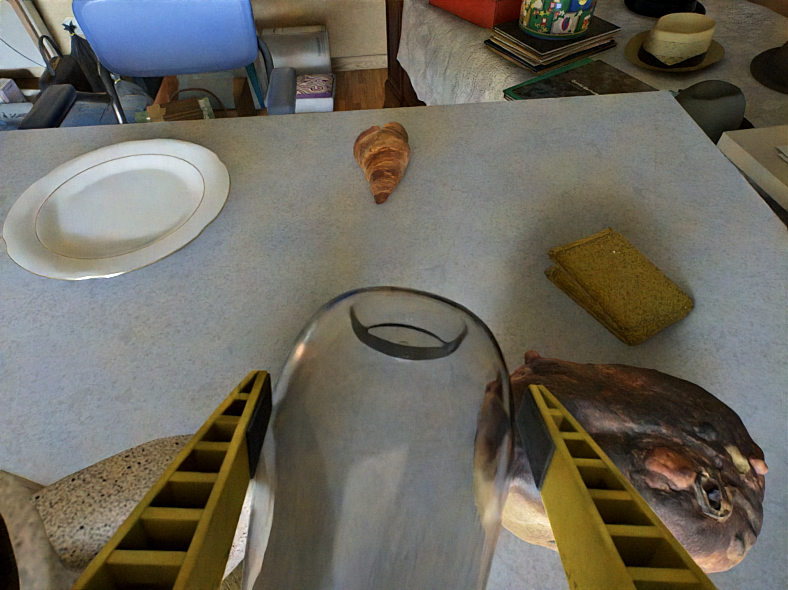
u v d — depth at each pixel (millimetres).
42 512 134
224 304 486
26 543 128
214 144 673
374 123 694
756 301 467
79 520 134
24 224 547
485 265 509
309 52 2465
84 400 422
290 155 650
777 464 368
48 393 427
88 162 622
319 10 2411
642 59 1399
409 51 1758
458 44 1563
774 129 1034
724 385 411
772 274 488
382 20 2471
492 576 326
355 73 2629
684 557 96
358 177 614
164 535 98
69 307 490
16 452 393
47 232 545
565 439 126
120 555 88
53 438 400
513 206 568
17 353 456
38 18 2298
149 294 498
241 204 587
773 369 419
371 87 2524
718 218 543
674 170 601
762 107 1231
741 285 480
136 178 612
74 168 614
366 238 541
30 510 134
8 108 2319
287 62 2496
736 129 1093
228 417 123
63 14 2335
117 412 413
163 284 507
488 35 1544
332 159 641
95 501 138
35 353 455
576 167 612
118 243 536
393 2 1835
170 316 479
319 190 599
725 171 597
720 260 502
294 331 462
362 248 531
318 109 2369
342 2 2391
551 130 668
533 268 504
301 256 526
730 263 499
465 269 506
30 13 2244
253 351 449
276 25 2449
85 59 2168
